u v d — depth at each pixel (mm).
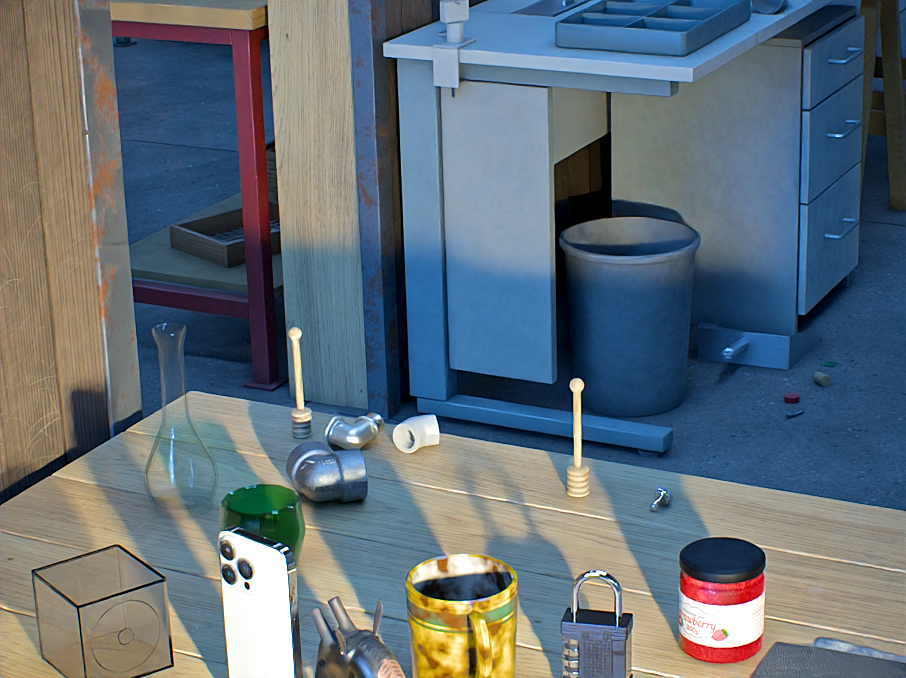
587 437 3950
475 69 3819
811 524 1835
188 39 4120
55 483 1968
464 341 4024
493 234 3920
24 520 1892
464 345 4027
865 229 5190
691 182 4477
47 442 2032
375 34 3861
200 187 5725
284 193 4091
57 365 2035
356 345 4126
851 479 3782
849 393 4173
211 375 4375
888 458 3864
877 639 1638
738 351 4259
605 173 4913
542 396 4209
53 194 1991
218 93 6764
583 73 3722
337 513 1889
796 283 4439
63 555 1821
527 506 1891
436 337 4034
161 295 4353
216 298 4289
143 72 7095
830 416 4064
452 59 3798
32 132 1949
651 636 1653
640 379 4062
